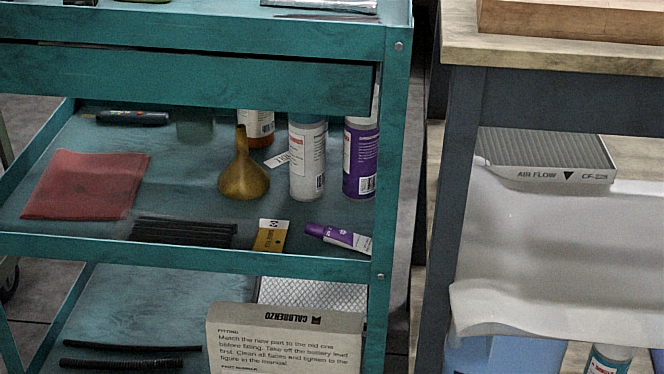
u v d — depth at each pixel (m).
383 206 0.947
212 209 1.161
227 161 1.272
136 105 1.404
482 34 0.790
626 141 1.305
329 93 0.880
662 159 1.260
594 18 0.767
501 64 0.772
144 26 0.833
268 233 1.097
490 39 0.780
